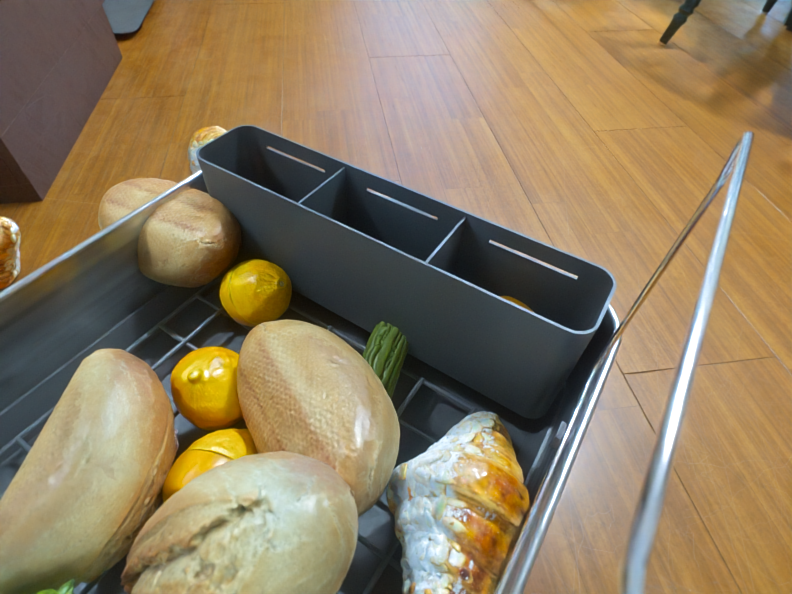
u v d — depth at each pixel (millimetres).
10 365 357
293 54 1065
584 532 413
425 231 392
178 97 920
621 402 499
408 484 279
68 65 805
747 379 521
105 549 260
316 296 432
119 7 1187
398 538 294
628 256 649
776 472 453
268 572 196
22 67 679
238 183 383
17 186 676
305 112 892
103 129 836
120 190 430
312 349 313
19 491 250
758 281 622
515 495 263
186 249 389
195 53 1057
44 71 733
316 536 208
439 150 815
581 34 1184
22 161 660
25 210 684
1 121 624
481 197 729
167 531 214
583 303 346
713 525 420
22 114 669
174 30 1142
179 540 206
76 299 381
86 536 249
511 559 236
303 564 201
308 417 283
